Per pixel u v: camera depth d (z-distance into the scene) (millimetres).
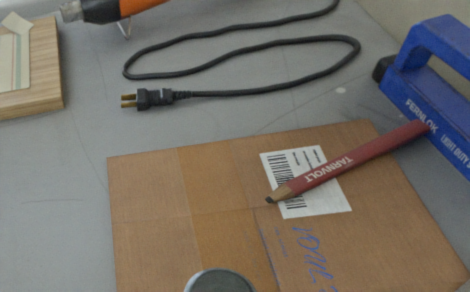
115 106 460
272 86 428
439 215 326
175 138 418
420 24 353
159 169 392
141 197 377
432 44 345
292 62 452
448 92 361
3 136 462
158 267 334
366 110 397
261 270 318
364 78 421
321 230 329
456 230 317
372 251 313
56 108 470
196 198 366
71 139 441
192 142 411
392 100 396
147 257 340
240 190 363
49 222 383
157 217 361
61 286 343
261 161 378
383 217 327
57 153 433
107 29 548
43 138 449
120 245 351
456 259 300
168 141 417
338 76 429
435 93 363
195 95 437
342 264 311
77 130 448
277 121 408
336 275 307
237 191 363
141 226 359
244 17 512
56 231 376
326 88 422
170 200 370
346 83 421
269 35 485
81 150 430
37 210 393
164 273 330
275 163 374
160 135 423
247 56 471
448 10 449
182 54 492
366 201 338
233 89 444
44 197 401
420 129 360
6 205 403
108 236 363
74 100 477
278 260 321
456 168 346
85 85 490
